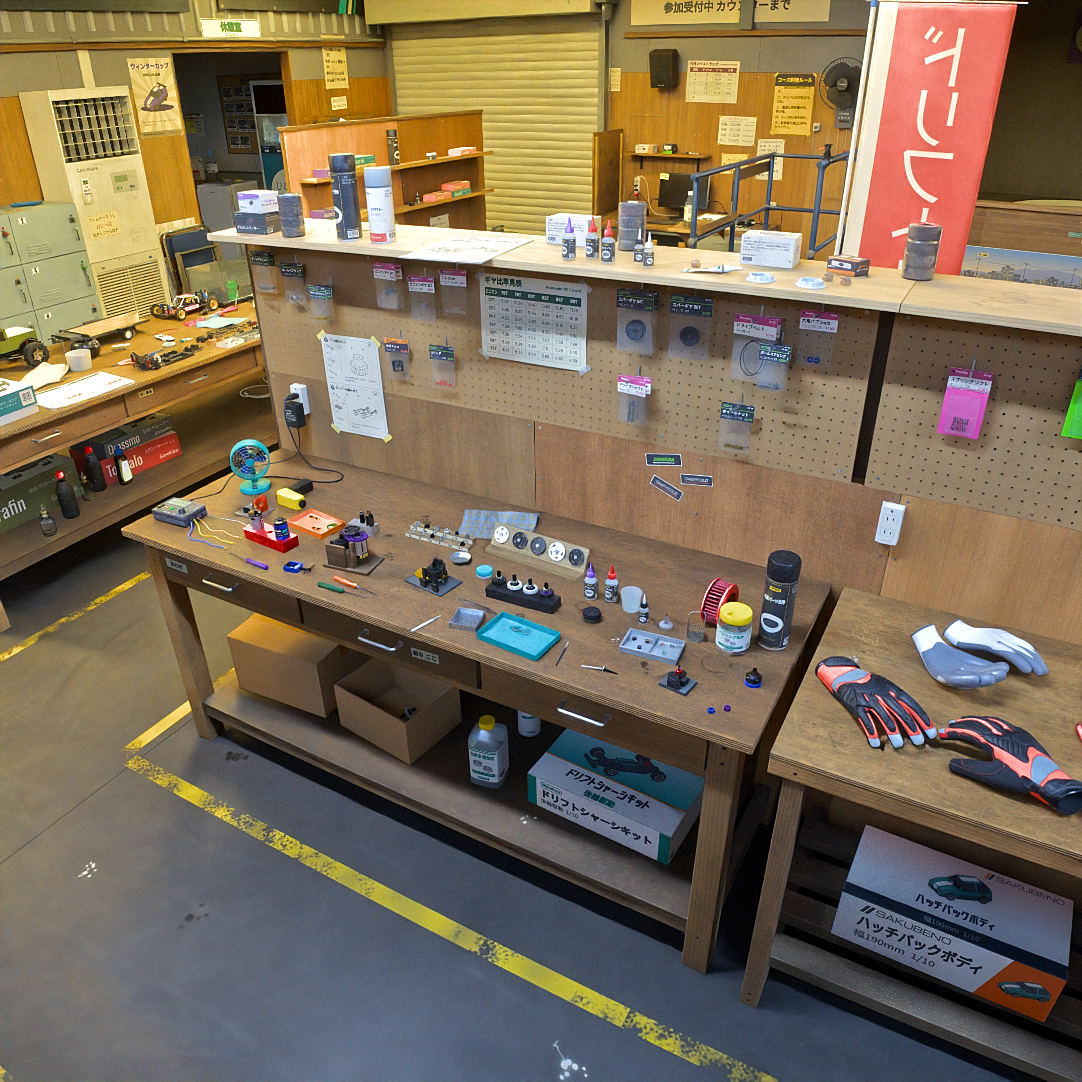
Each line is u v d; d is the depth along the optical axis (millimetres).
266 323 2510
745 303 1781
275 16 6509
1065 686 1627
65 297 5152
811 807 2278
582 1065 1744
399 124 5082
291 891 2137
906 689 1632
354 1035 1805
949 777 1426
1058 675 1657
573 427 2137
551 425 2167
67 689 2851
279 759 2555
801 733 1532
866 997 1761
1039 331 1527
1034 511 1673
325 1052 1771
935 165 2984
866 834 1957
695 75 6456
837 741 1511
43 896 2115
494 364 2170
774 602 1697
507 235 2153
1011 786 1358
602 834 2085
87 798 2414
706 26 6258
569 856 2032
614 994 1884
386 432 2462
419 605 1917
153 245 5731
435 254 1932
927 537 1809
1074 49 12570
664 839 1968
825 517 1907
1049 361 1541
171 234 6004
